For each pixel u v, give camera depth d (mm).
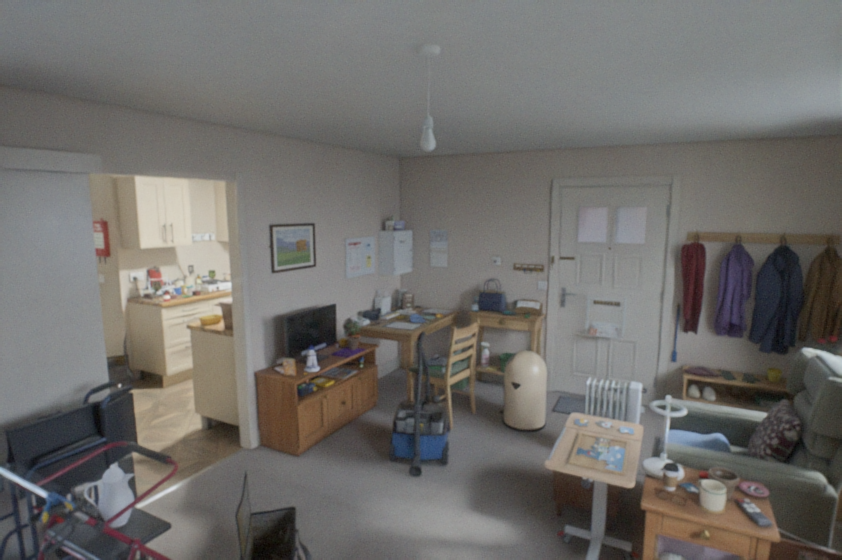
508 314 4776
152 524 1939
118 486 1903
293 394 3557
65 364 2486
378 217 5114
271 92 2414
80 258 2516
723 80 2164
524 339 5019
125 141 2732
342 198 4546
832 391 2144
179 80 2178
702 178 4099
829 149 3680
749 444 2657
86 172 2481
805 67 1950
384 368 5408
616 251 4496
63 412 2288
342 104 2696
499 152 4881
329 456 3634
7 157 2177
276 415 3669
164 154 2947
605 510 2545
